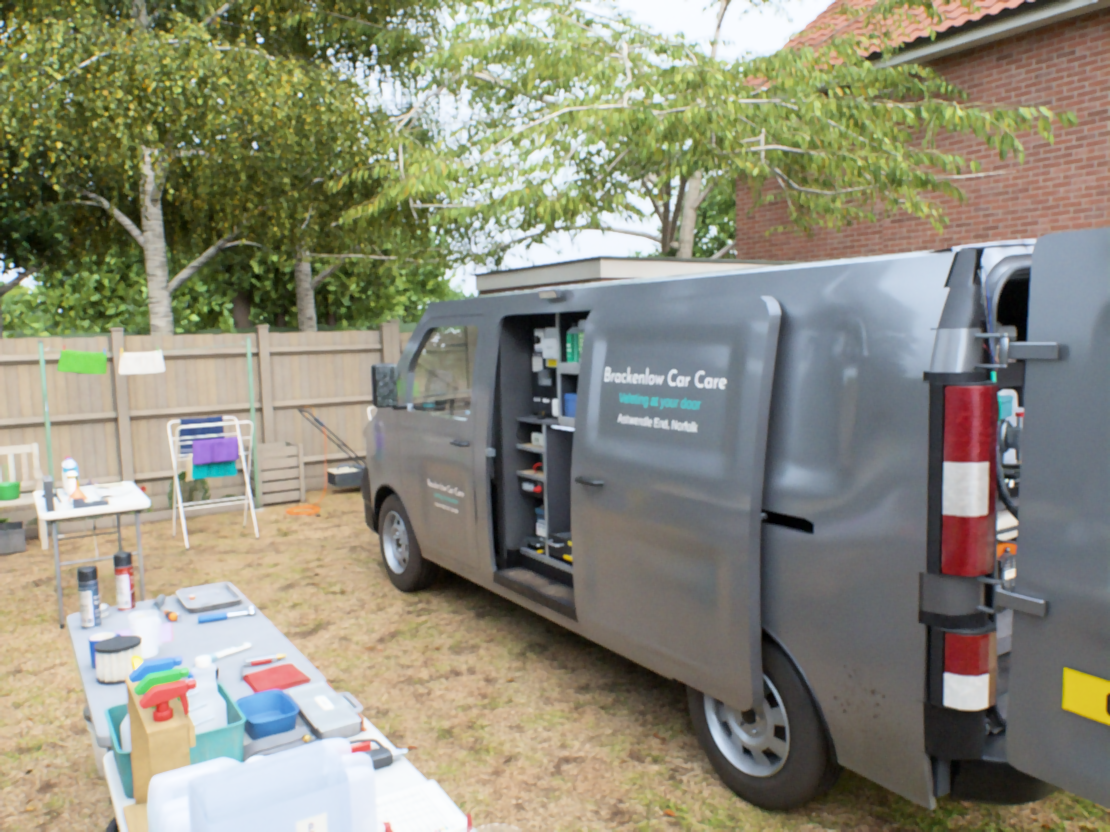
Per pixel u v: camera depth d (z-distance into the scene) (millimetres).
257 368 9422
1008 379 3721
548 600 4232
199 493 9152
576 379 4413
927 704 2470
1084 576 2202
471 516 4821
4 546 7195
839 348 2723
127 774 1921
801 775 2948
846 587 2677
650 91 7970
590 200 7879
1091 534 2184
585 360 3762
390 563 6014
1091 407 2175
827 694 2784
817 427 2787
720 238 48701
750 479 2910
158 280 10540
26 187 10904
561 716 3955
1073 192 9174
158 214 10494
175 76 7034
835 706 2762
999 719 2565
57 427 8411
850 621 2674
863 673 2648
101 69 7075
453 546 5080
